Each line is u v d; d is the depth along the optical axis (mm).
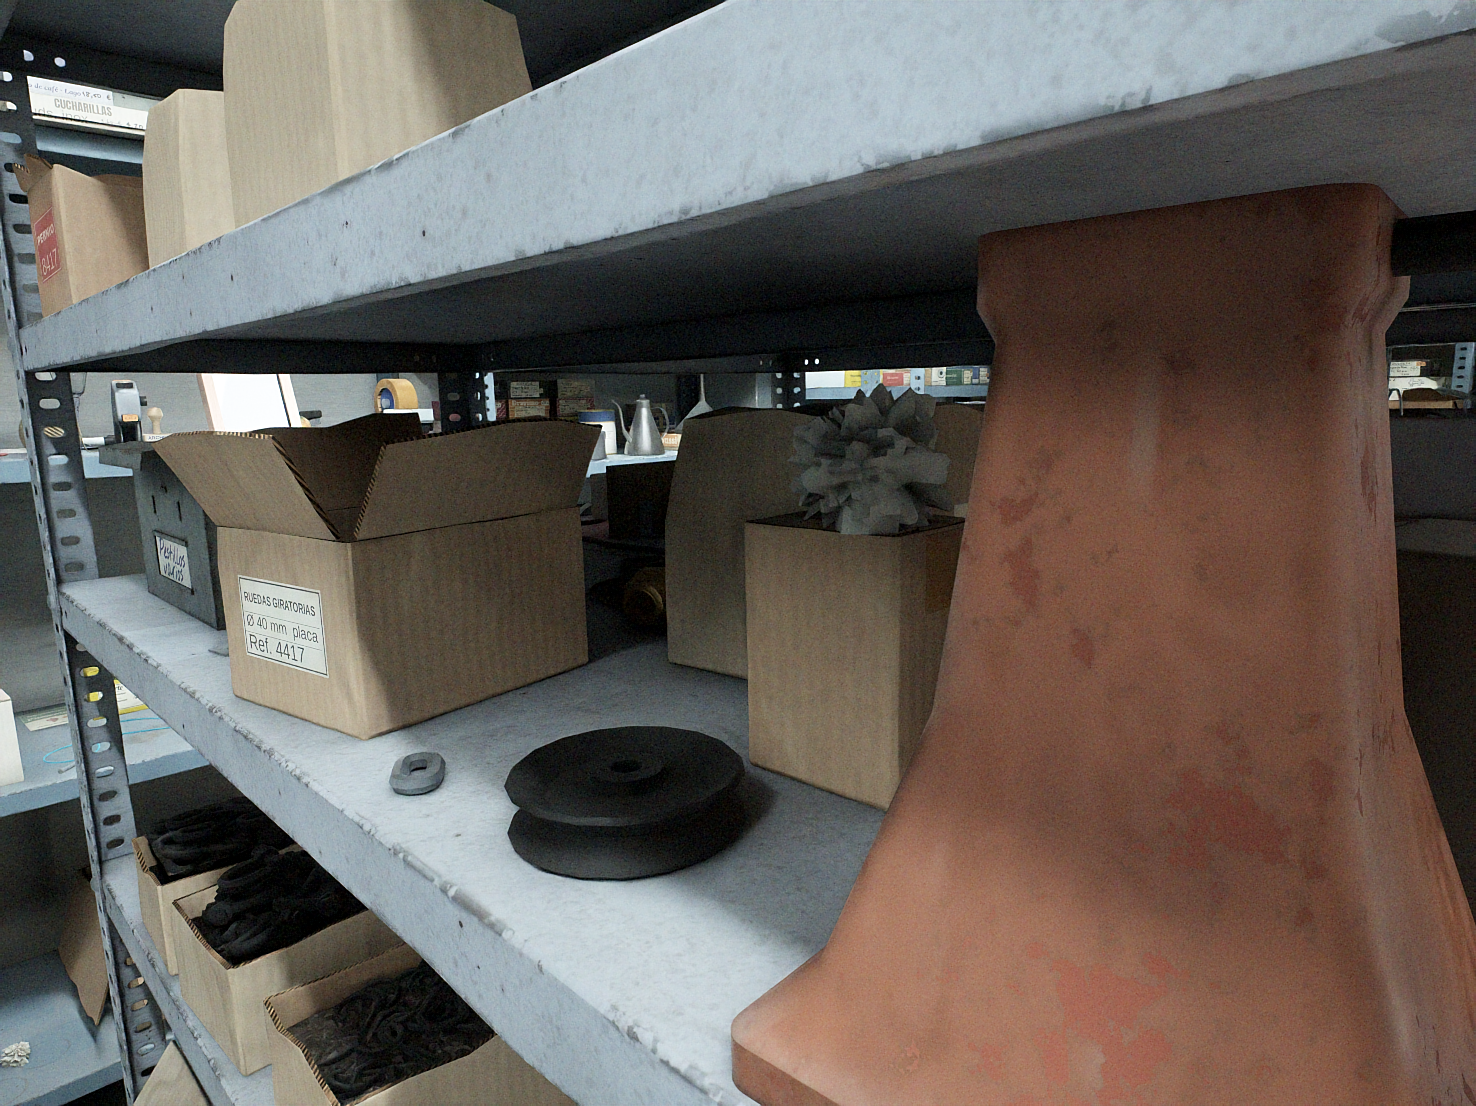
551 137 202
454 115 348
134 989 919
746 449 485
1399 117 237
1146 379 166
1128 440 168
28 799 1468
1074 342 174
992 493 186
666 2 745
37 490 798
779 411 468
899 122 139
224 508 458
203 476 444
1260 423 154
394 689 438
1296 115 233
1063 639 177
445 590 458
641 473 1035
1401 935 158
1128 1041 163
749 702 384
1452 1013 174
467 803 360
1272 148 265
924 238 408
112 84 827
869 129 143
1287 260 147
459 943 295
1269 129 246
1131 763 170
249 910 646
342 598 418
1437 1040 162
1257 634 155
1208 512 160
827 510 342
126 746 1642
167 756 1601
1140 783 168
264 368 940
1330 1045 145
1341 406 151
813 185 152
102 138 1444
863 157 144
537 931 272
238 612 479
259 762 432
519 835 322
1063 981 172
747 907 282
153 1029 935
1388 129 248
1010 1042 176
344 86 316
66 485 1880
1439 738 239
